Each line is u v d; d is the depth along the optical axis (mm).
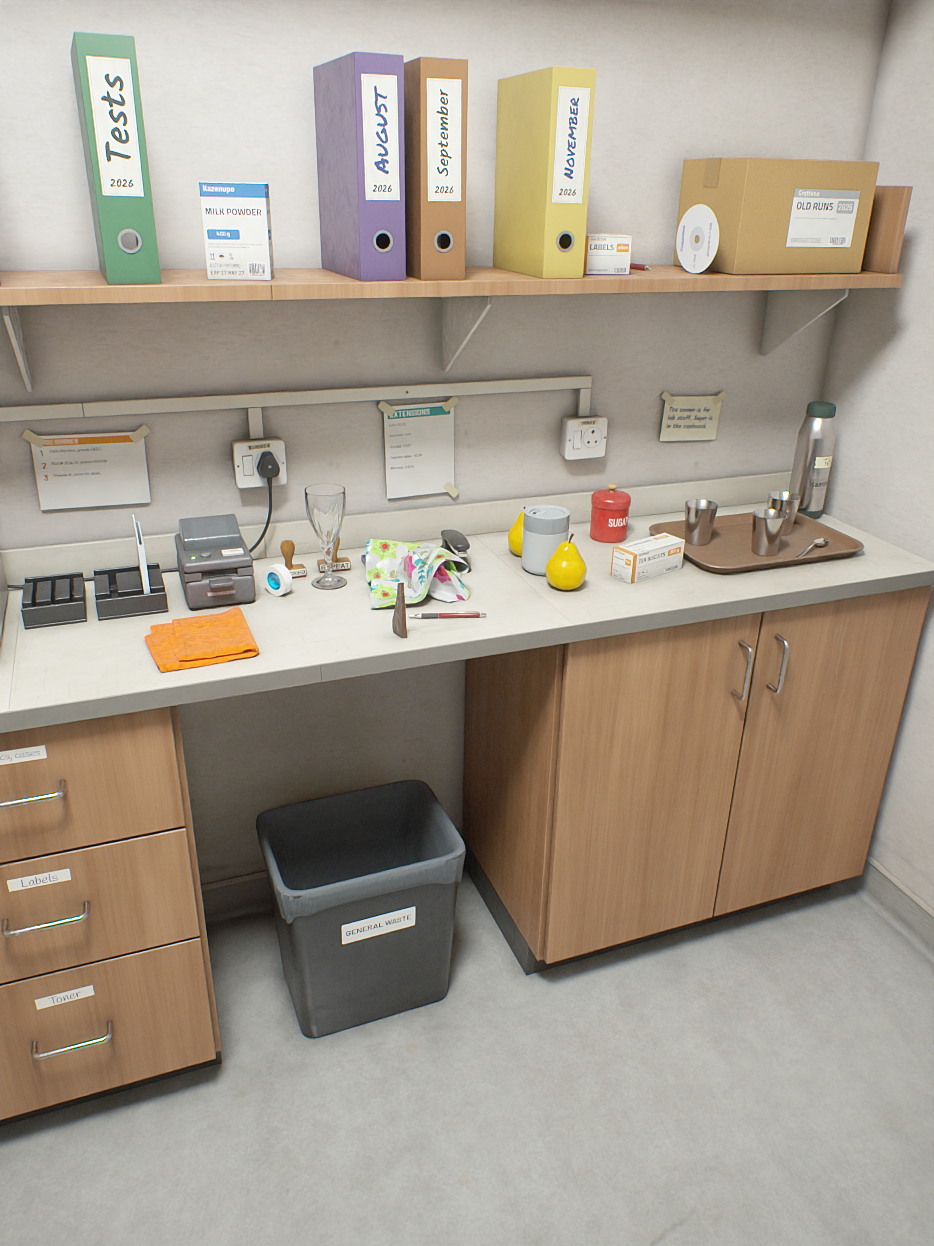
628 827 1925
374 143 1436
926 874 2163
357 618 1653
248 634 1538
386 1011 1973
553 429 2044
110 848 1511
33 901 1499
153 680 1434
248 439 1809
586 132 1545
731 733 1925
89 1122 1749
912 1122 1785
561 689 1743
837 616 1902
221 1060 1869
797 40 1896
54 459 1694
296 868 2030
